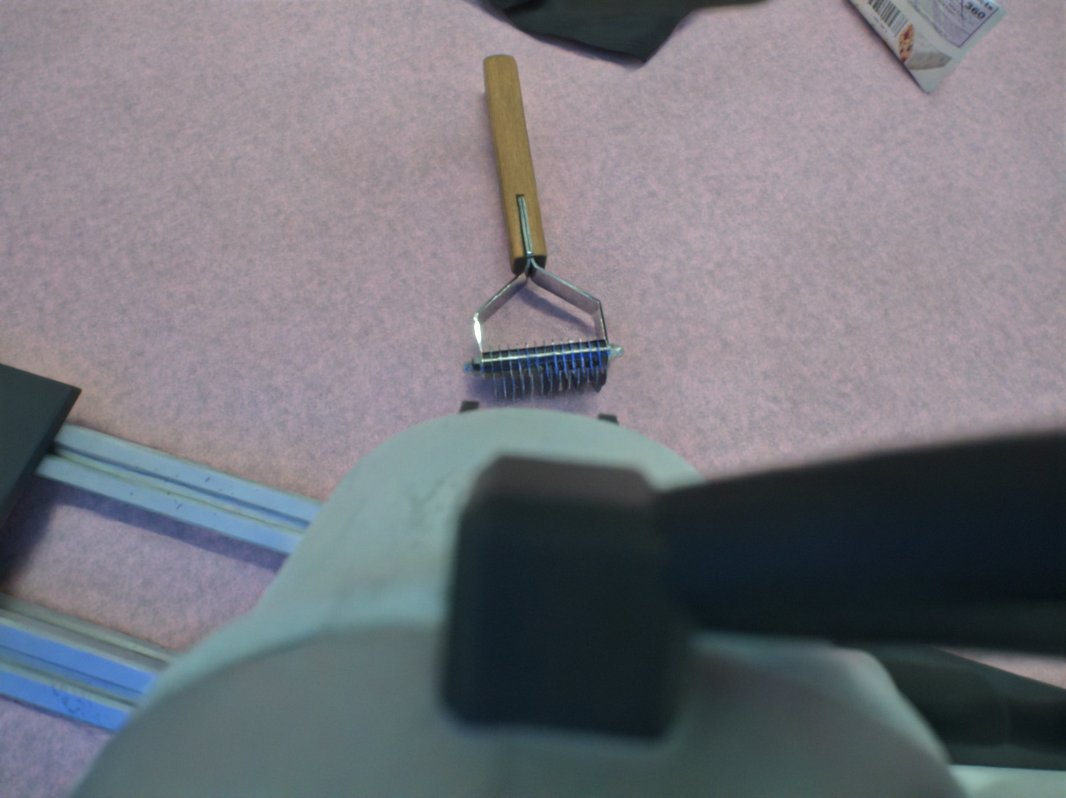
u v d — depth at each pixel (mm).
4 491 158
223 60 250
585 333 213
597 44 255
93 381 197
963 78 270
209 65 248
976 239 238
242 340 205
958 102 264
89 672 150
